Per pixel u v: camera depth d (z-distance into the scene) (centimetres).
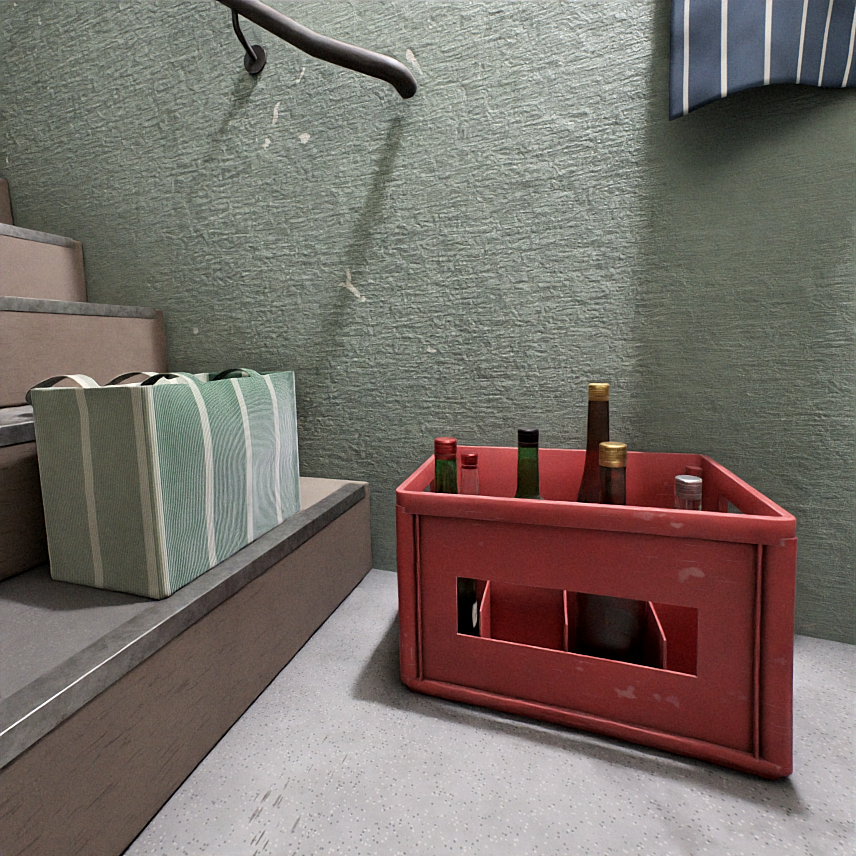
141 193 113.0
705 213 72.0
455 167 85.2
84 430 54.0
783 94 67.4
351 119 91.4
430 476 75.1
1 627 48.5
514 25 79.1
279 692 64.3
